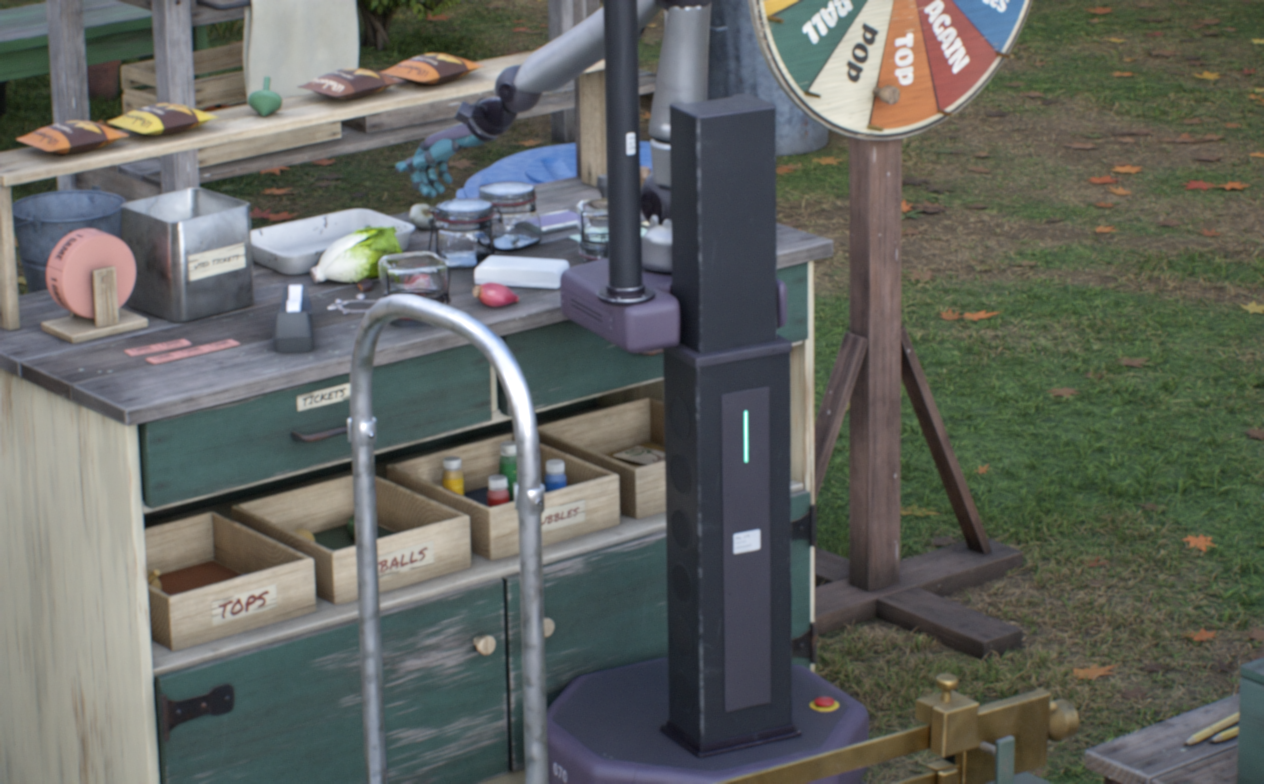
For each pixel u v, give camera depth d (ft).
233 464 18.859
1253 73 37.499
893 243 23.053
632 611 20.778
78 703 19.494
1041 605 23.677
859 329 23.175
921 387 23.517
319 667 19.499
